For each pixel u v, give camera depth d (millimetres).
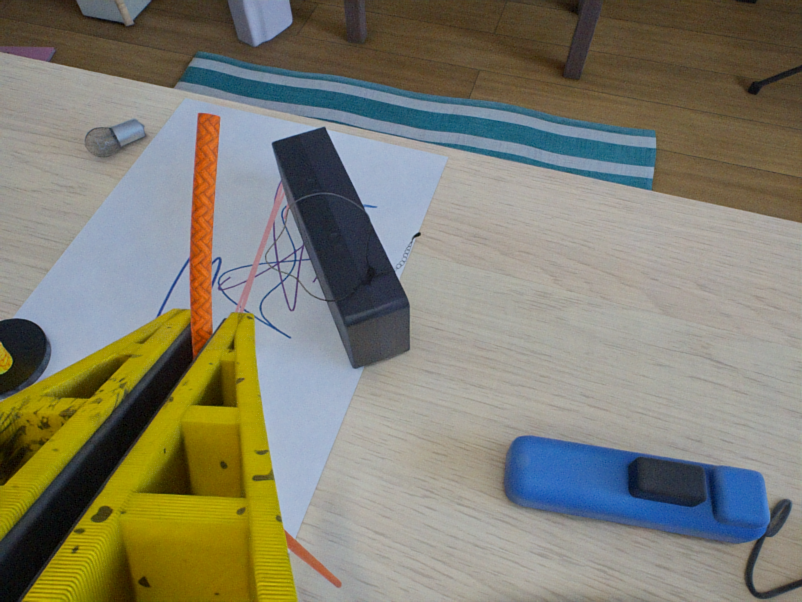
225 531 50
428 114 1268
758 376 347
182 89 1330
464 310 376
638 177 1158
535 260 396
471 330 368
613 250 399
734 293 378
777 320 367
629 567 294
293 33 1448
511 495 296
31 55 1408
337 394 346
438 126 1249
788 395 341
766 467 319
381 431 334
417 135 1238
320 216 339
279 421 338
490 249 401
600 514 288
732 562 294
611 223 411
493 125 1245
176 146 460
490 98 1305
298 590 291
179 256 403
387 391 347
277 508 52
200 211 84
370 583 292
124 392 70
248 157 452
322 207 342
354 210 341
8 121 481
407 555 299
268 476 56
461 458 325
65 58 1414
